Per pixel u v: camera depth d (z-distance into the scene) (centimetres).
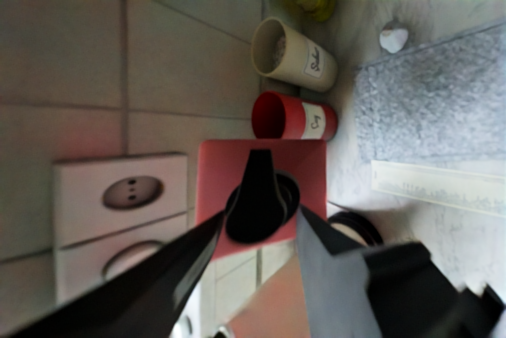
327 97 36.5
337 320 5.3
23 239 15.2
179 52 23.1
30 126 15.2
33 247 15.6
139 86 20.3
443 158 26.5
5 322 14.8
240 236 6.3
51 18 15.7
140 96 20.4
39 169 15.6
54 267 16.2
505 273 23.7
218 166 10.0
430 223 27.9
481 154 24.4
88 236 16.1
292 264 23.0
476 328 5.8
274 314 17.3
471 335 5.6
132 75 19.8
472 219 25.3
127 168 17.8
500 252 23.9
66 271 15.3
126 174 17.8
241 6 29.3
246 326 15.5
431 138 27.2
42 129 15.6
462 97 25.2
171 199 20.8
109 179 16.9
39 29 15.2
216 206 9.7
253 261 34.0
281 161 11.5
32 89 15.1
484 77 24.1
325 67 31.5
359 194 33.5
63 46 16.2
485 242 24.7
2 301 14.6
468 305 6.6
